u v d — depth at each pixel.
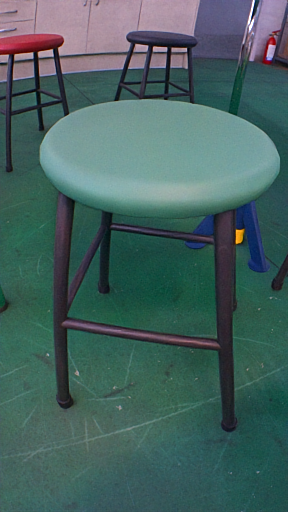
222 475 0.518
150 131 0.415
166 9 2.401
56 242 0.386
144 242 0.942
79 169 0.316
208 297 0.842
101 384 0.589
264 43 3.906
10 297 0.667
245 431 0.595
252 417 0.622
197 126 0.461
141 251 0.910
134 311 0.749
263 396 0.665
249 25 1.295
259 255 0.957
